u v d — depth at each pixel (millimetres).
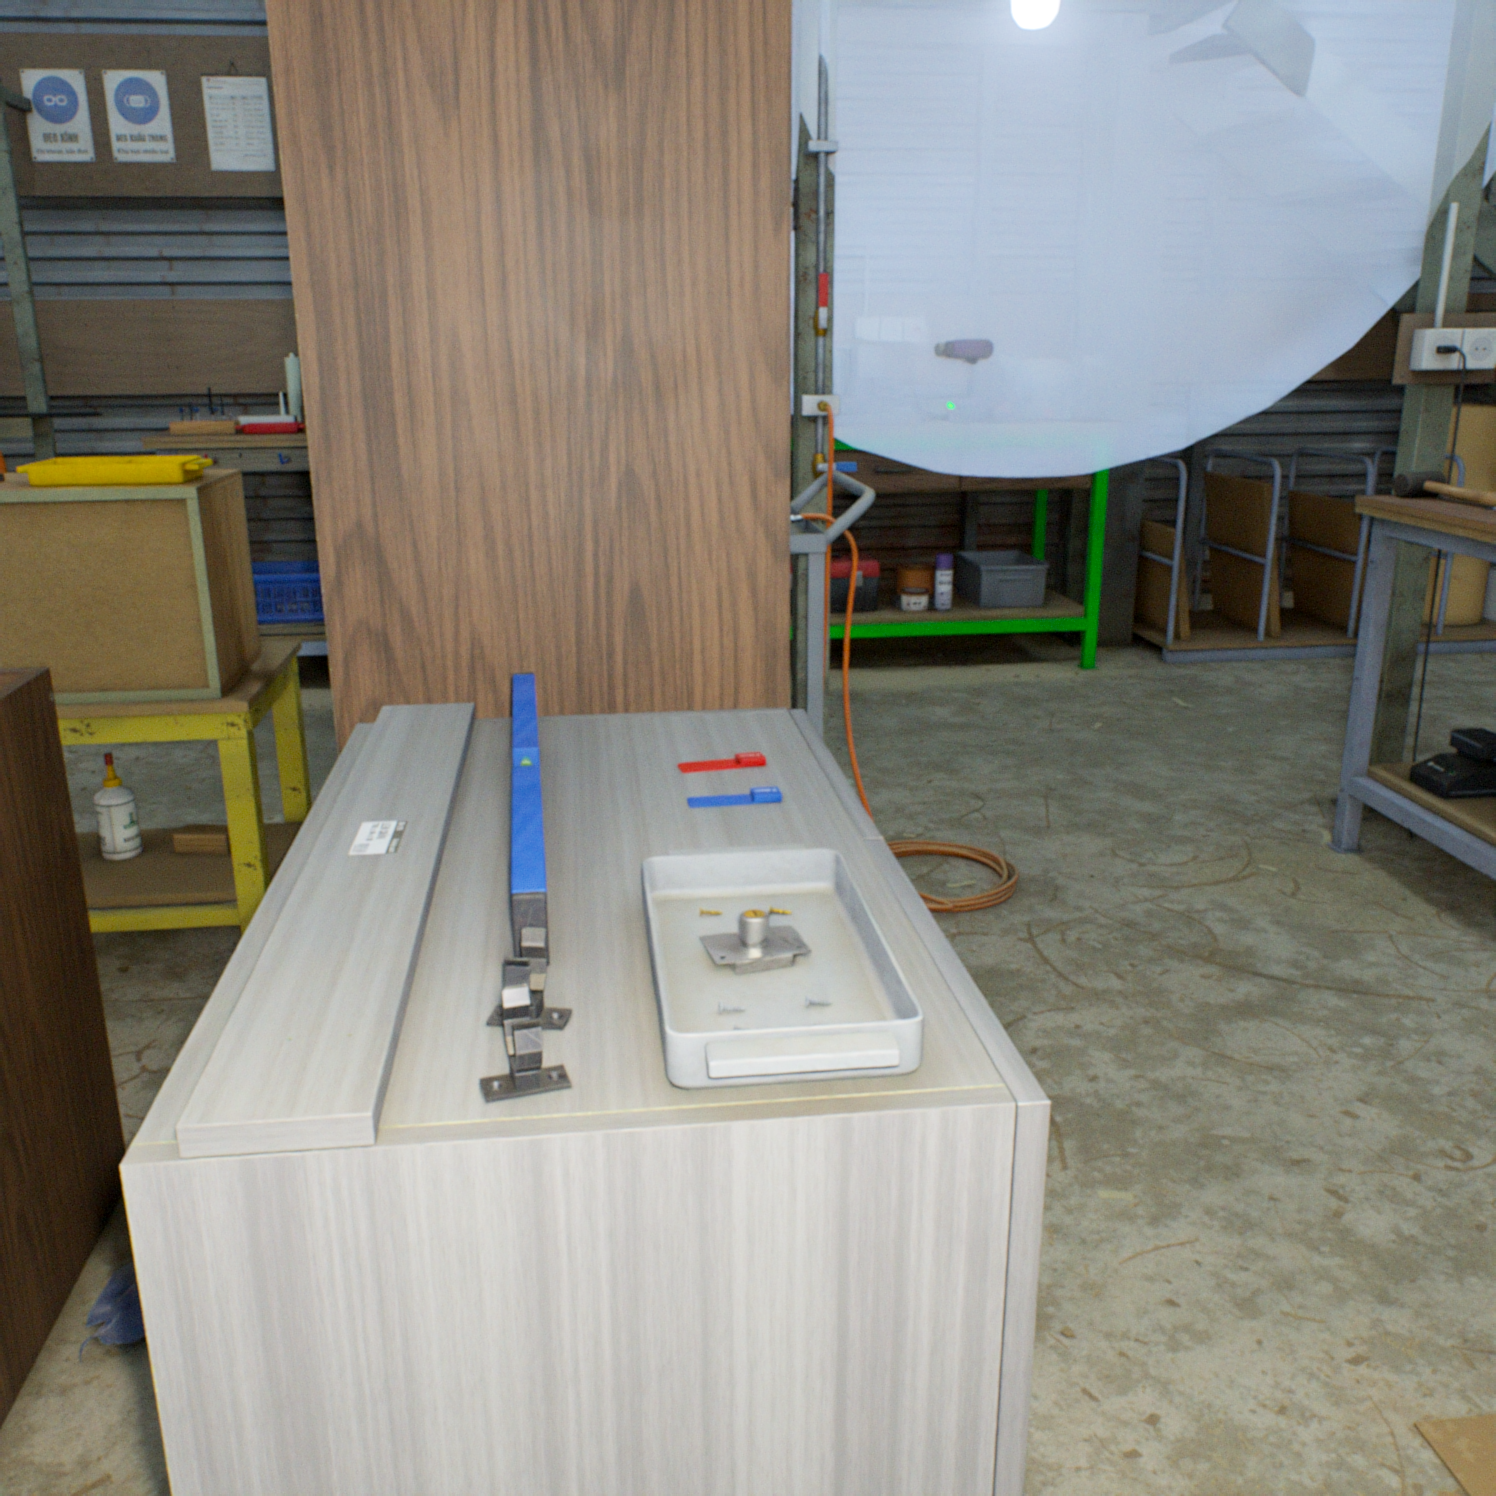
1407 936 2717
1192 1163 1985
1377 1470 1451
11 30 4597
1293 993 2489
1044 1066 2249
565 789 1219
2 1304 1536
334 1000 797
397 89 1381
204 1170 678
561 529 1526
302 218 1405
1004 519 5452
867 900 977
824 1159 717
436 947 907
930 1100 723
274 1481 736
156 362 4852
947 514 5442
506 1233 708
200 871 2618
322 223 1409
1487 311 4680
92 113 4594
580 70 1395
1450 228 2959
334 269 1422
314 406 1459
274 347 4883
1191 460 5397
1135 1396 1554
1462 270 3025
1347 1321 1668
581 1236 713
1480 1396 1550
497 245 1434
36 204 4736
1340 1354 1615
